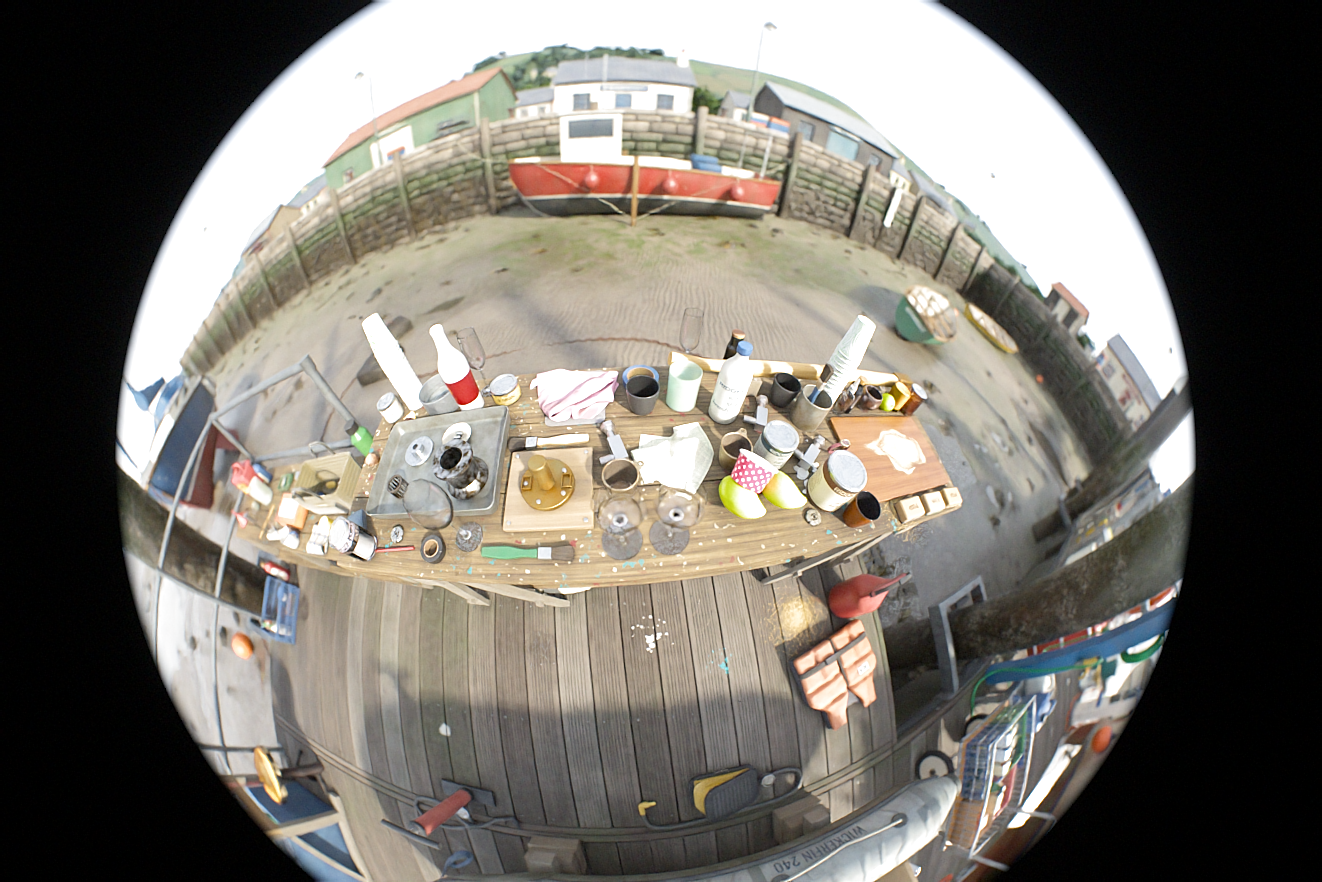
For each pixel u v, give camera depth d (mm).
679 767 837
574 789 738
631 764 838
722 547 609
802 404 754
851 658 1037
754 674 1086
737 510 583
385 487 605
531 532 596
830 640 1100
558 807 668
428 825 286
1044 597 559
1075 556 1075
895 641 1718
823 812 513
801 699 1007
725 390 693
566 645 1120
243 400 465
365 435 790
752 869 292
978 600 1275
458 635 1066
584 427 756
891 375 885
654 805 718
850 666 1022
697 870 338
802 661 1050
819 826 454
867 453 763
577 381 822
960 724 724
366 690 768
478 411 718
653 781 793
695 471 704
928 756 615
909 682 1650
